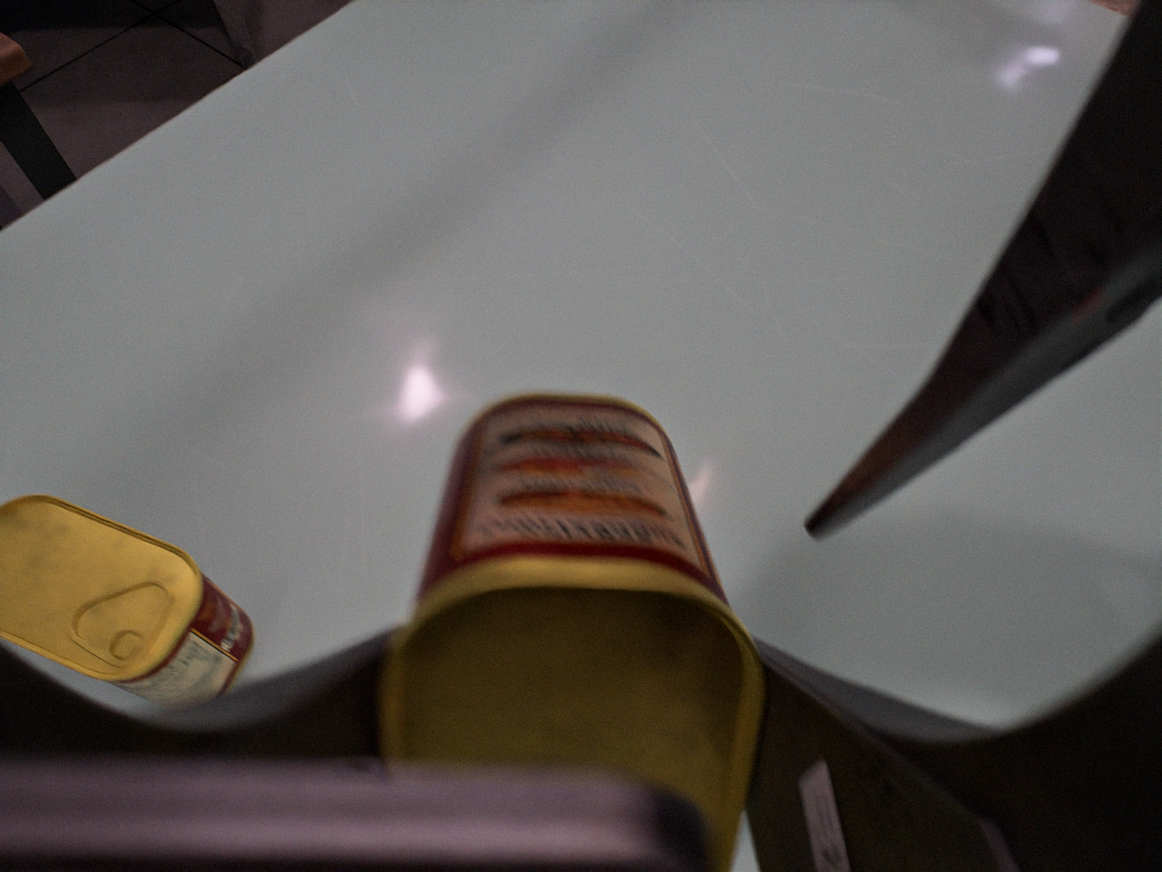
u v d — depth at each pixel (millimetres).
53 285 502
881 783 80
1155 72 87
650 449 164
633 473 149
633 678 122
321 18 1812
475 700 122
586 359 494
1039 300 105
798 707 105
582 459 152
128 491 437
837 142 603
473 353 492
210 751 74
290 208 543
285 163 564
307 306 504
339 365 483
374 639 130
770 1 686
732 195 570
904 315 524
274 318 498
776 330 513
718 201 566
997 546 446
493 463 152
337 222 539
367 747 122
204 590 340
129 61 1709
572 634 118
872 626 420
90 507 431
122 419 458
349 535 431
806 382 494
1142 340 524
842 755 90
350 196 551
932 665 412
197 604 333
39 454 445
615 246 541
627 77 628
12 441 448
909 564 438
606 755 127
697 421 476
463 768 127
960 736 67
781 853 114
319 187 554
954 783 68
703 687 123
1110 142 93
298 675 103
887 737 81
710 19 670
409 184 560
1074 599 433
